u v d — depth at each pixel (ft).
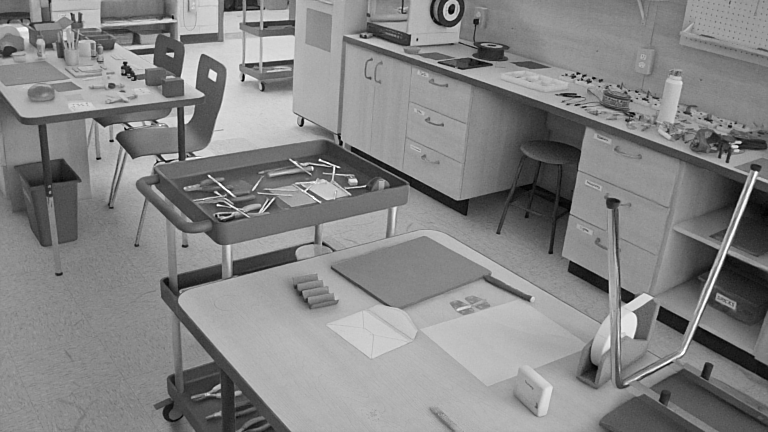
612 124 9.571
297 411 4.054
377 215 12.422
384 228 11.963
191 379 7.364
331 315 5.011
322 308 5.086
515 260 11.224
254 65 20.012
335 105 15.072
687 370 4.429
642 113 9.961
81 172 11.936
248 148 15.084
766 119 9.898
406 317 4.952
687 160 8.668
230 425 5.419
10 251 10.294
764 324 8.348
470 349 4.743
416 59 12.430
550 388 4.071
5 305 8.986
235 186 6.365
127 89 9.951
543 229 12.374
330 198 6.264
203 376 7.441
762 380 8.605
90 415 7.264
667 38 10.935
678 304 9.479
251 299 5.126
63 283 9.607
